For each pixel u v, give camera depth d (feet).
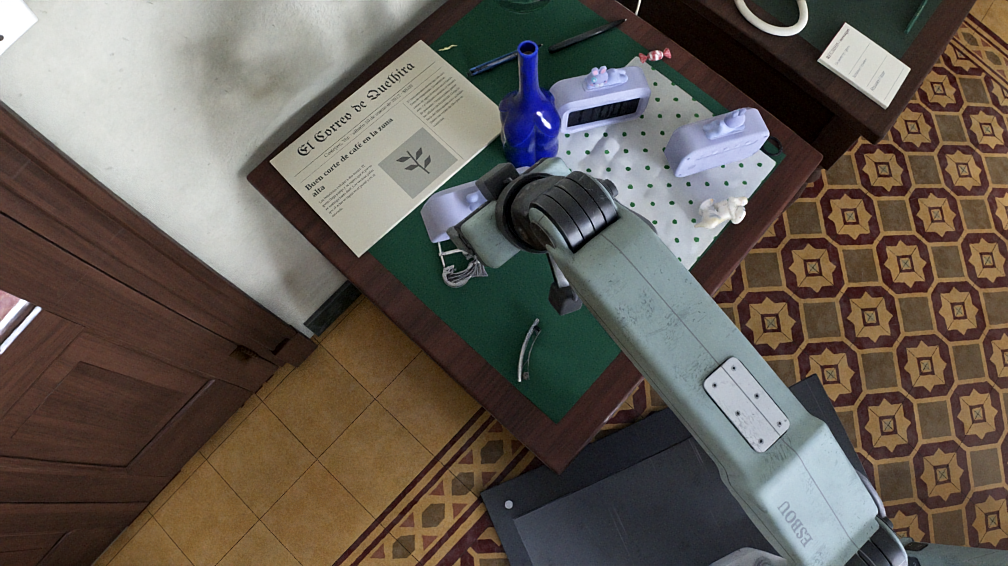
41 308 2.518
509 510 4.726
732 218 2.862
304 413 4.976
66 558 4.134
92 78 2.012
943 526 4.680
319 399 5.010
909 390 5.020
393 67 3.128
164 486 4.788
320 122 3.038
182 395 4.077
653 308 1.496
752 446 1.412
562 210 1.538
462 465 4.867
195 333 3.697
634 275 1.516
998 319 5.197
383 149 2.994
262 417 4.963
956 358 5.096
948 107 5.845
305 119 3.181
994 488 4.757
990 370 5.060
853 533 1.421
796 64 3.027
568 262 1.545
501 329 2.766
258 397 5.011
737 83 3.554
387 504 4.775
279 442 4.907
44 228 2.248
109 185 2.407
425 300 2.803
